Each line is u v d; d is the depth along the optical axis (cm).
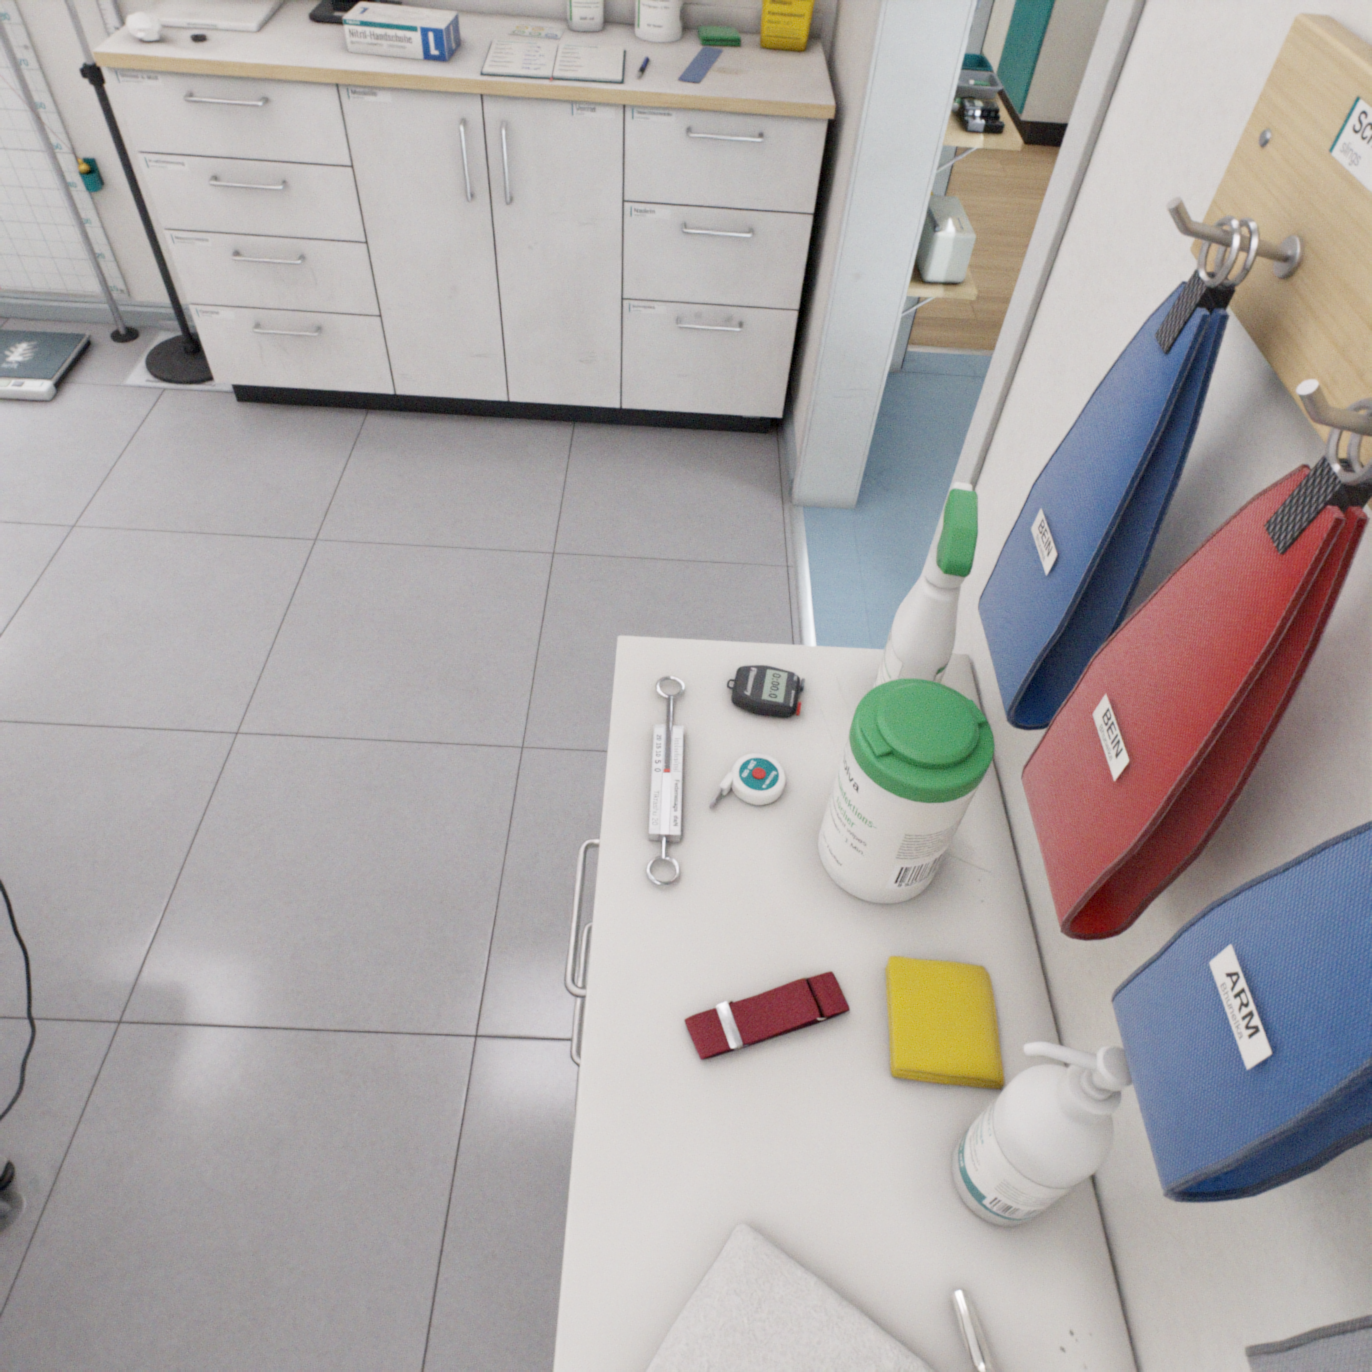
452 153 220.4
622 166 222.0
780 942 85.3
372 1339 135.5
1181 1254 62.5
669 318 249.5
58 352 281.8
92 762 195.1
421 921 176.9
